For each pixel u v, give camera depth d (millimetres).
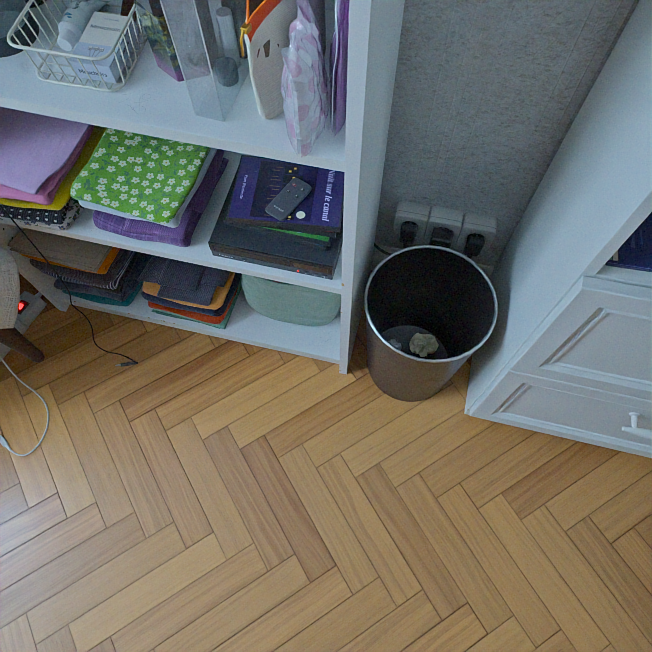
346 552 1126
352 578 1105
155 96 696
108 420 1255
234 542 1138
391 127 983
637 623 1067
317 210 886
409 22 798
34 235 1145
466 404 1242
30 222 987
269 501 1171
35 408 1271
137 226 947
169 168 928
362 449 1215
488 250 1243
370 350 1128
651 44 609
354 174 643
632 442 1105
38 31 747
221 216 953
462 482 1181
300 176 917
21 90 703
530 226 989
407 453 1209
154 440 1233
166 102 691
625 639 1056
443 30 797
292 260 913
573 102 852
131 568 1121
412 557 1120
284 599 1091
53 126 959
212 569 1117
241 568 1117
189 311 1253
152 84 705
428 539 1134
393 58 746
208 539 1141
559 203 829
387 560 1118
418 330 1333
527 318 865
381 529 1143
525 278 938
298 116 591
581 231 696
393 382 1148
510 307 1005
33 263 1168
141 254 1306
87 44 695
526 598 1086
